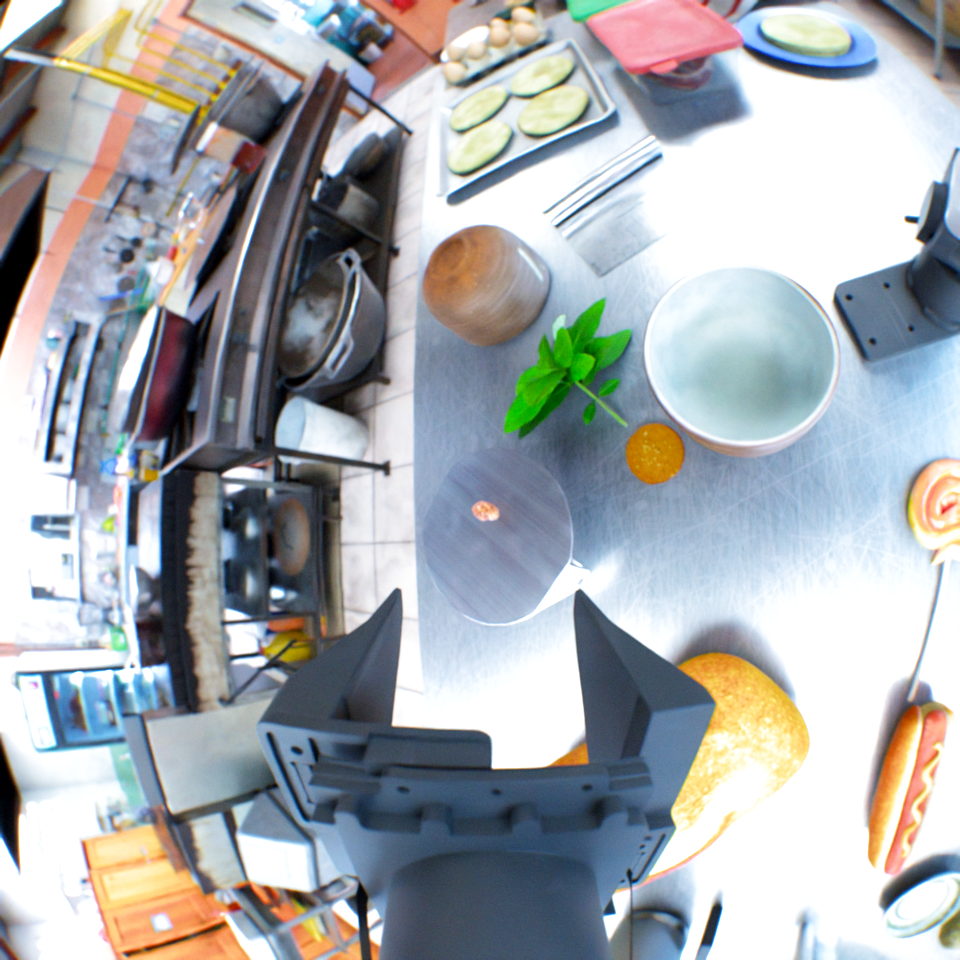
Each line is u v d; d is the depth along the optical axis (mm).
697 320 266
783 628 251
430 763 79
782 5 186
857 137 192
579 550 351
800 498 253
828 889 171
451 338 454
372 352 1705
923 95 121
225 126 1265
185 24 1017
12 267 984
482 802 75
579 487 356
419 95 2162
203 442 1108
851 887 158
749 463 277
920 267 160
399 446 1797
